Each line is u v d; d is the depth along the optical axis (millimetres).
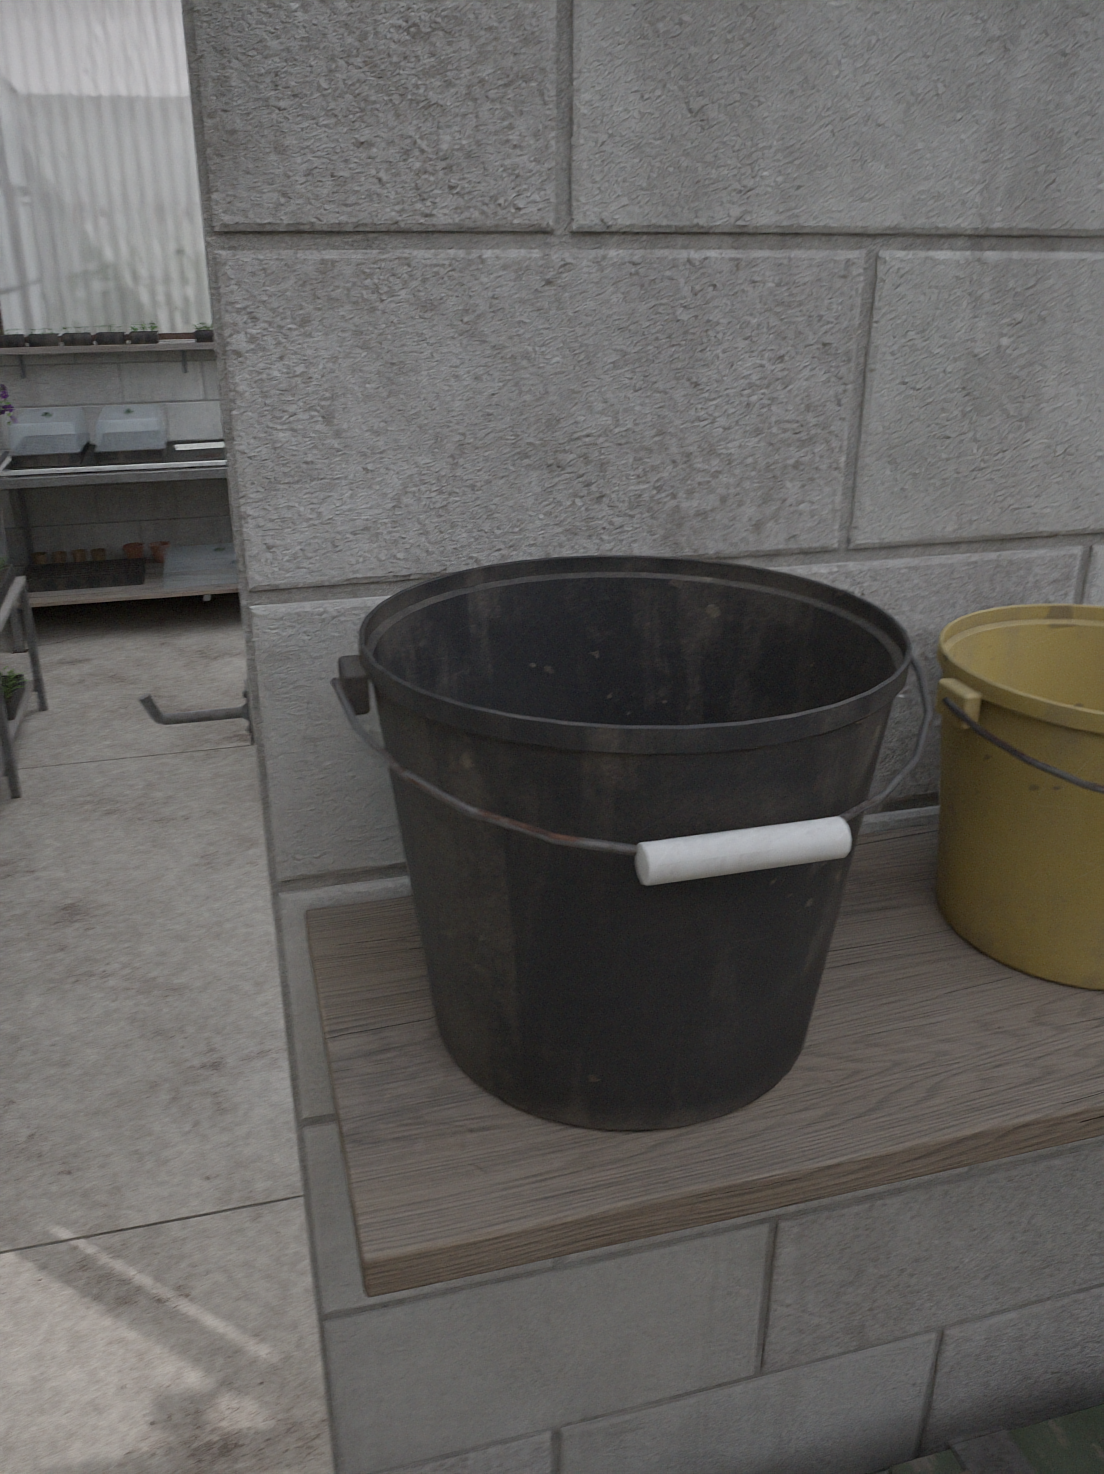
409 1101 619
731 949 547
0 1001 2999
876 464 788
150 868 3631
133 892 3498
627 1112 589
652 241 697
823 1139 594
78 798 4075
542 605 724
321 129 624
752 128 683
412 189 647
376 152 635
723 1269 1050
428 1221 544
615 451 736
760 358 737
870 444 781
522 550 745
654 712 750
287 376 668
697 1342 1078
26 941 3253
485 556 740
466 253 669
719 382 736
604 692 749
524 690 734
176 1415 1946
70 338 5687
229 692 5015
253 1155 2504
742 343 731
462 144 645
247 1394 1983
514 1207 552
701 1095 591
